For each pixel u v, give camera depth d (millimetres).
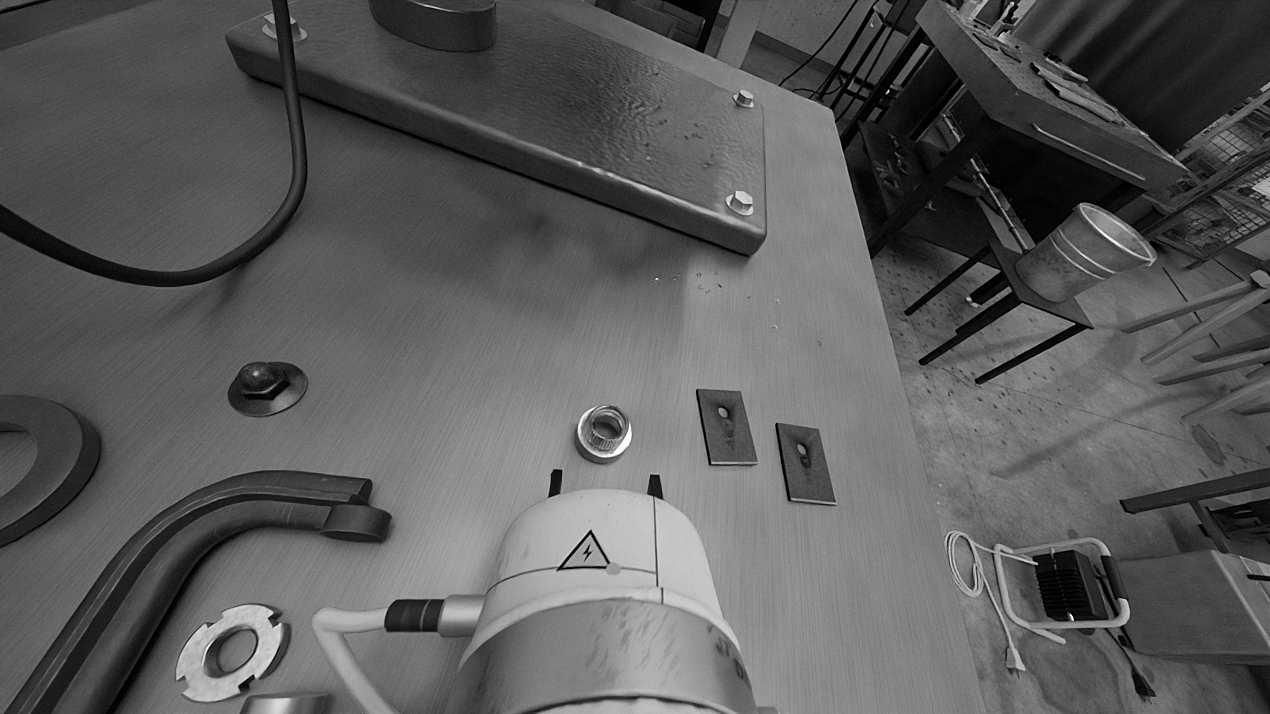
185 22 319
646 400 257
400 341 231
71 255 156
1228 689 1373
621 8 2086
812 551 235
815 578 227
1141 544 1628
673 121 404
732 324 317
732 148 409
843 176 523
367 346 224
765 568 222
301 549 170
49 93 250
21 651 135
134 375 185
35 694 119
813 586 224
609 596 97
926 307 2109
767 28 3555
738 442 257
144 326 197
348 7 344
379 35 335
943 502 1447
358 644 159
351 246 255
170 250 220
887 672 211
